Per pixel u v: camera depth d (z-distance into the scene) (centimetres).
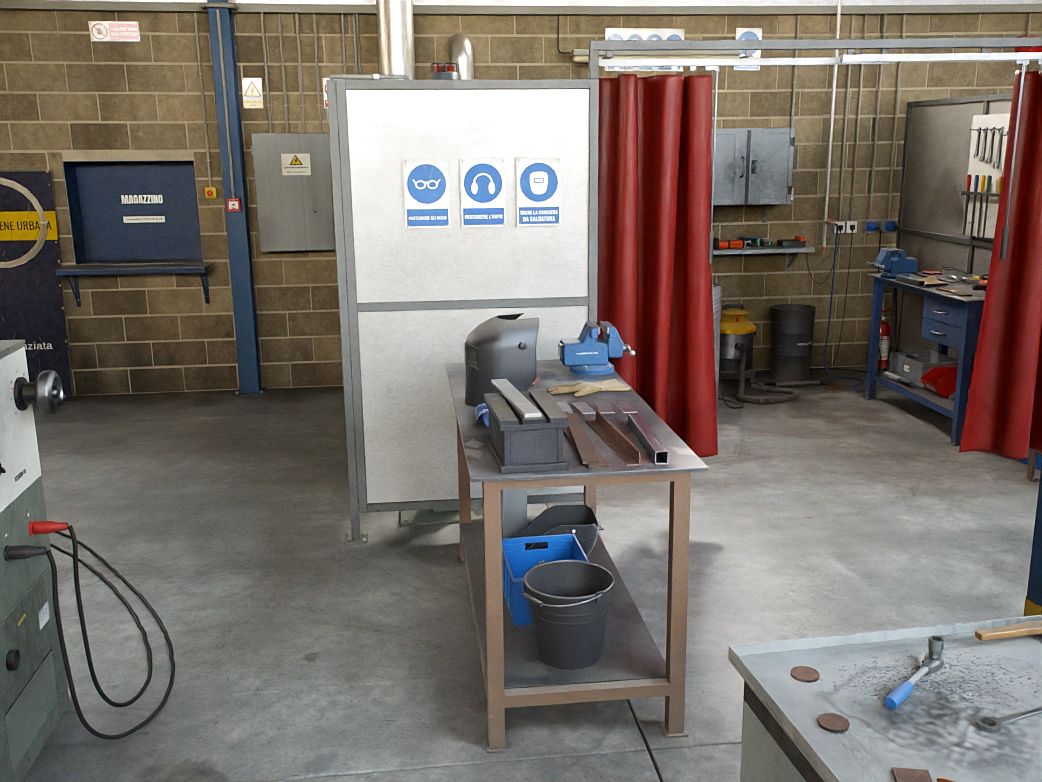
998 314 492.7
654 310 477.3
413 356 467.0
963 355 610.5
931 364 688.0
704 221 470.1
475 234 457.2
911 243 795.1
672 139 457.4
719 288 695.5
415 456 478.4
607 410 360.8
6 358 302.3
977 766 183.1
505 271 462.8
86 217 769.0
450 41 727.3
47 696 327.3
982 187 680.0
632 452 306.4
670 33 762.1
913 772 180.0
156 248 780.2
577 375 417.4
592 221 460.3
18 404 307.5
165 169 767.5
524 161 449.9
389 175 446.7
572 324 472.4
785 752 201.8
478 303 463.0
